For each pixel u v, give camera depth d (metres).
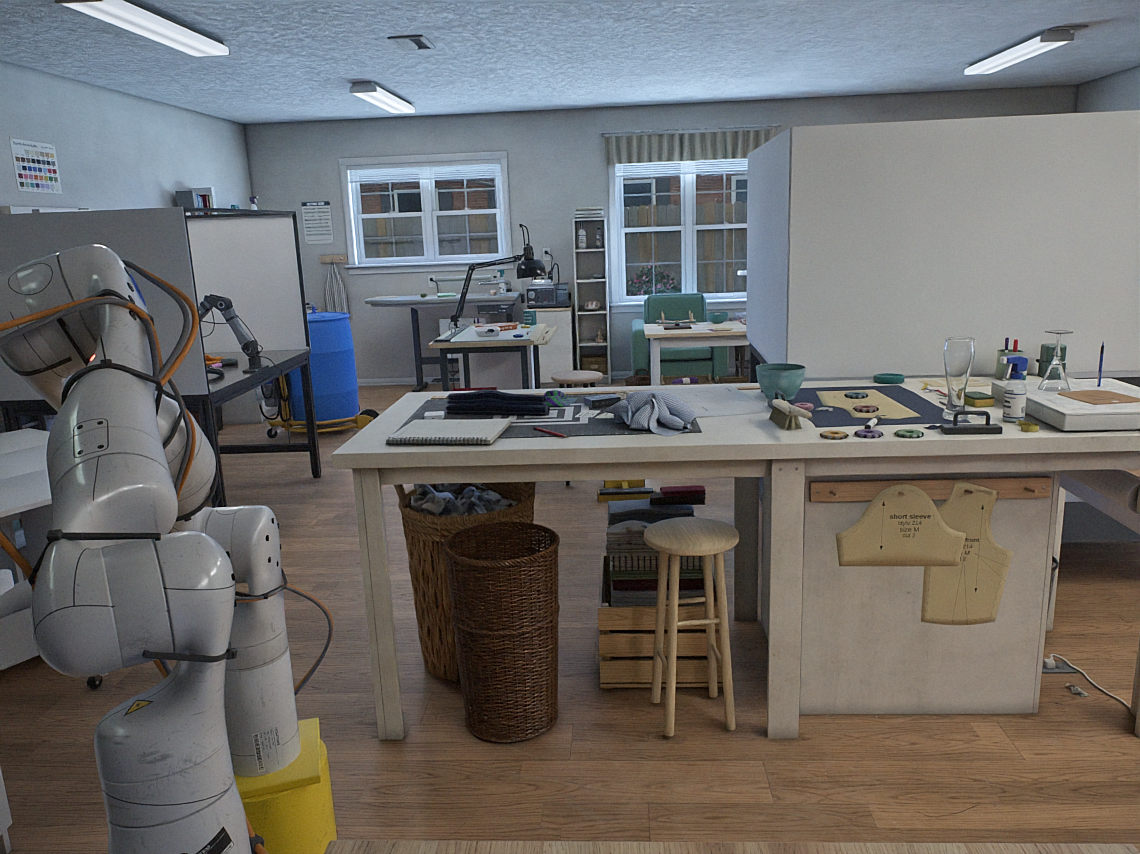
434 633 2.976
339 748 2.651
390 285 8.643
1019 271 3.152
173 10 4.105
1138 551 3.904
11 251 3.906
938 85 7.591
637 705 2.822
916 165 3.097
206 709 0.499
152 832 0.486
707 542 2.494
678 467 2.462
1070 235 3.110
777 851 0.874
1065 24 5.226
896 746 2.552
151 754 0.483
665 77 6.593
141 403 0.602
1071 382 2.738
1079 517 3.676
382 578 2.563
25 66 5.258
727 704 2.627
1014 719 2.663
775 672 2.563
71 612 0.461
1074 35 5.579
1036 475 2.518
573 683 2.972
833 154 3.111
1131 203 3.069
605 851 0.884
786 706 2.586
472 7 4.269
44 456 3.288
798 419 2.499
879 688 2.698
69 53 4.946
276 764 1.082
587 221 8.361
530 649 2.578
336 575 3.990
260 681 1.053
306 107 7.420
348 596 3.755
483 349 4.916
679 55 5.730
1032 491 2.462
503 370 5.747
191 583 0.490
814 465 2.439
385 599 2.578
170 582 0.485
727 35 5.160
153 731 0.486
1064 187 3.075
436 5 4.204
